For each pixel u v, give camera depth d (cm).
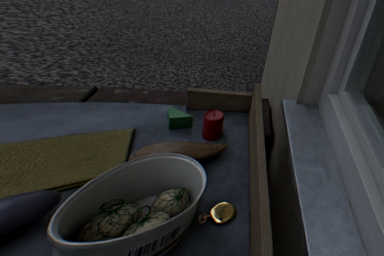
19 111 74.5
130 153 69.5
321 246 53.3
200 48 285.4
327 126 82.5
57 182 61.3
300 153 72.0
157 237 50.2
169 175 61.6
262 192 59.0
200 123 84.3
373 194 58.0
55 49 224.4
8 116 73.2
